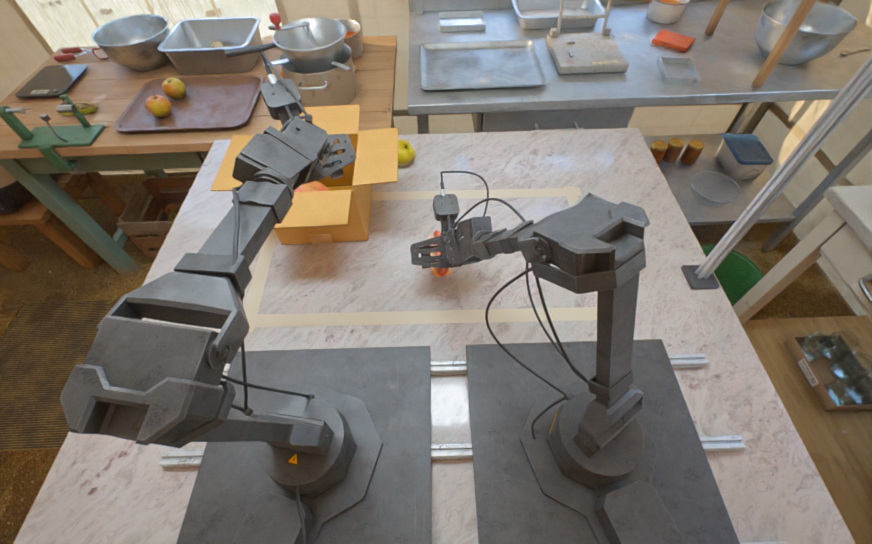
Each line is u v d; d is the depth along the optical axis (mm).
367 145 931
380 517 624
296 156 469
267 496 596
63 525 648
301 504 589
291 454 603
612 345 458
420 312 869
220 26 1629
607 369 486
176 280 346
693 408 740
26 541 636
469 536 630
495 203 1061
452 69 1364
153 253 1941
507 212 1041
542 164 1150
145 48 1475
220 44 1631
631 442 604
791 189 2045
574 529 610
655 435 688
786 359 1382
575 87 1286
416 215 1040
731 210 1798
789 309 1772
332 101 1366
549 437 658
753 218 748
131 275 1924
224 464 673
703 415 732
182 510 658
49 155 1299
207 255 366
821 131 598
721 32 1489
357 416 707
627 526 566
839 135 1792
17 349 1725
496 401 727
